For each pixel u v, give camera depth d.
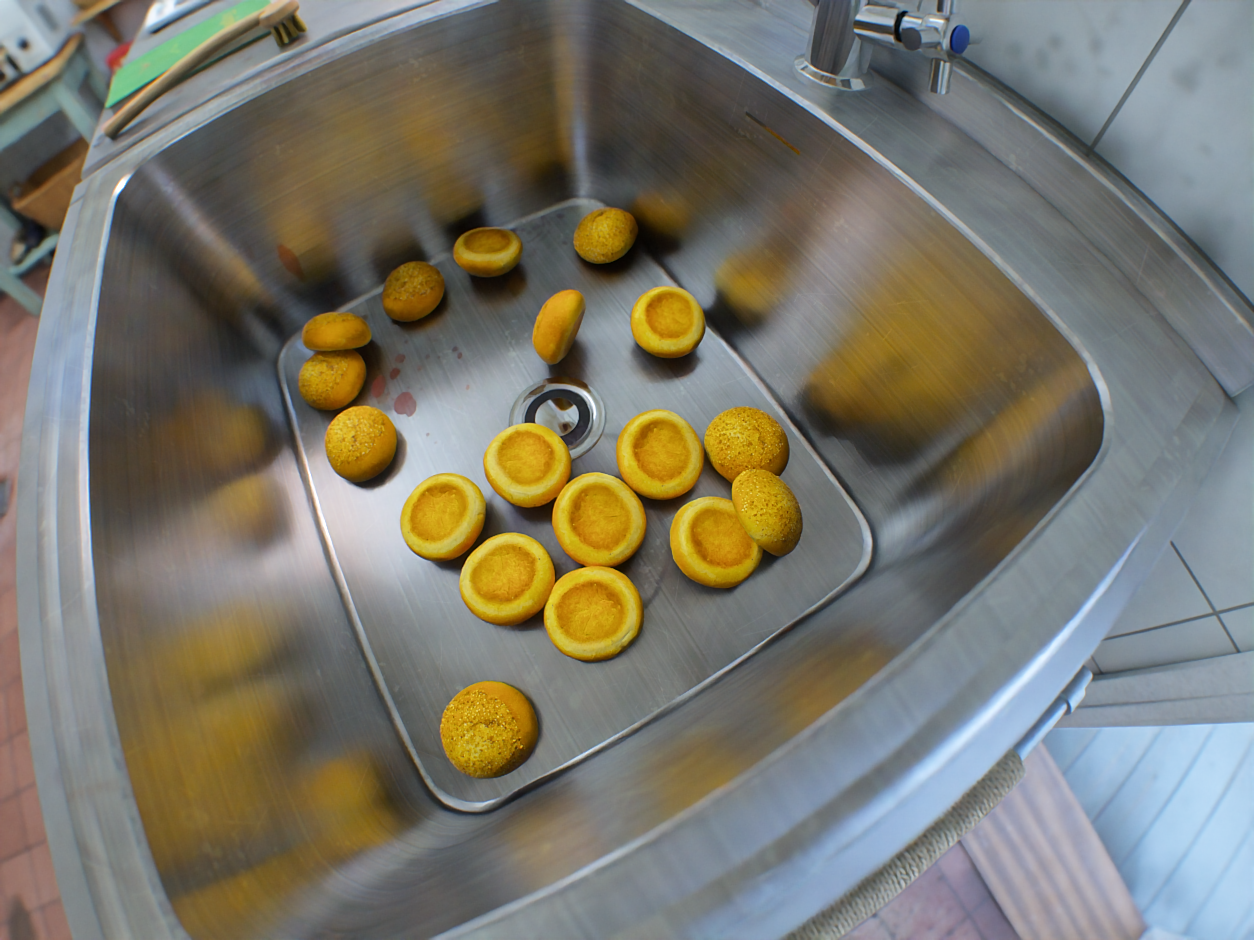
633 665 0.400
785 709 0.189
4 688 0.877
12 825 0.731
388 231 0.519
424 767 0.366
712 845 0.133
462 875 0.190
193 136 0.326
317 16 0.408
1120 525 0.166
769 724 0.182
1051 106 0.226
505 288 0.560
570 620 0.385
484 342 0.530
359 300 0.562
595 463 0.472
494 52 0.420
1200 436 0.181
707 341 0.524
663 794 0.171
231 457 0.347
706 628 0.410
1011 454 0.264
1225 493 0.222
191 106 0.351
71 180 1.263
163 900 0.118
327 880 0.194
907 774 0.136
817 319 0.385
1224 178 0.159
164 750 0.161
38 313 1.453
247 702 0.233
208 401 0.346
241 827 0.176
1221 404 0.189
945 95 0.269
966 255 0.243
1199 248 0.187
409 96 0.414
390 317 0.540
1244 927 0.580
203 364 0.360
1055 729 0.848
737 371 0.509
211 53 0.347
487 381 0.510
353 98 0.386
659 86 0.399
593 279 0.562
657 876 0.129
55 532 0.175
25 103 0.956
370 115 0.408
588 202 0.615
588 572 0.397
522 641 0.409
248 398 0.421
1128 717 0.334
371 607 0.420
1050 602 0.156
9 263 1.505
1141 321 0.212
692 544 0.399
